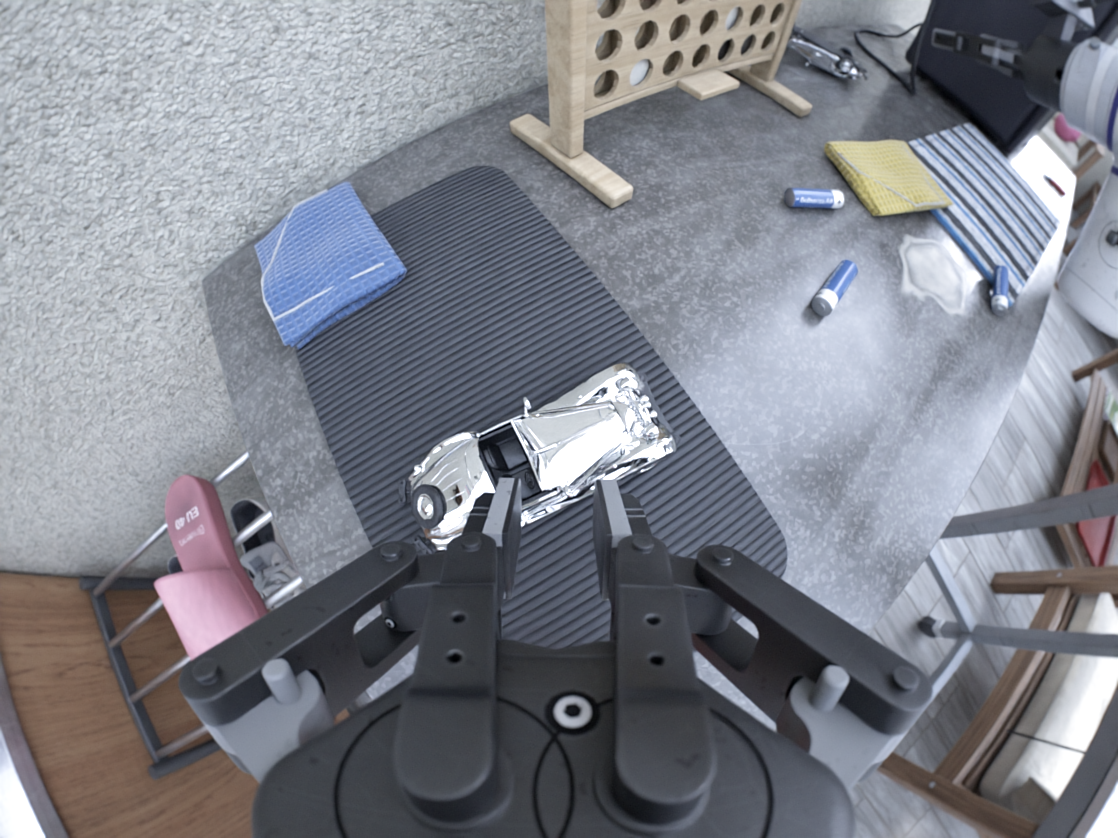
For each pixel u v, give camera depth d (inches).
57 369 7.84
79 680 10.33
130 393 10.88
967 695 28.94
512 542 4.43
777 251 9.59
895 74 13.71
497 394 8.33
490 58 10.52
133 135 5.72
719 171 10.55
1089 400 34.04
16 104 2.89
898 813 25.23
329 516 7.80
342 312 8.91
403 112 10.58
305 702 2.15
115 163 5.83
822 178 10.59
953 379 8.37
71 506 11.28
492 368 8.51
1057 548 32.91
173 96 5.79
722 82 9.63
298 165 9.83
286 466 8.14
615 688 2.12
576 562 7.29
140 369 10.63
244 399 8.69
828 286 8.65
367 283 8.79
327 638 2.60
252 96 7.25
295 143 9.19
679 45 8.46
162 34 4.47
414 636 3.52
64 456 9.77
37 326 6.53
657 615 2.57
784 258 9.51
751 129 11.31
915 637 32.27
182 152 7.04
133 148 5.95
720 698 2.11
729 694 6.53
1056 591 22.83
